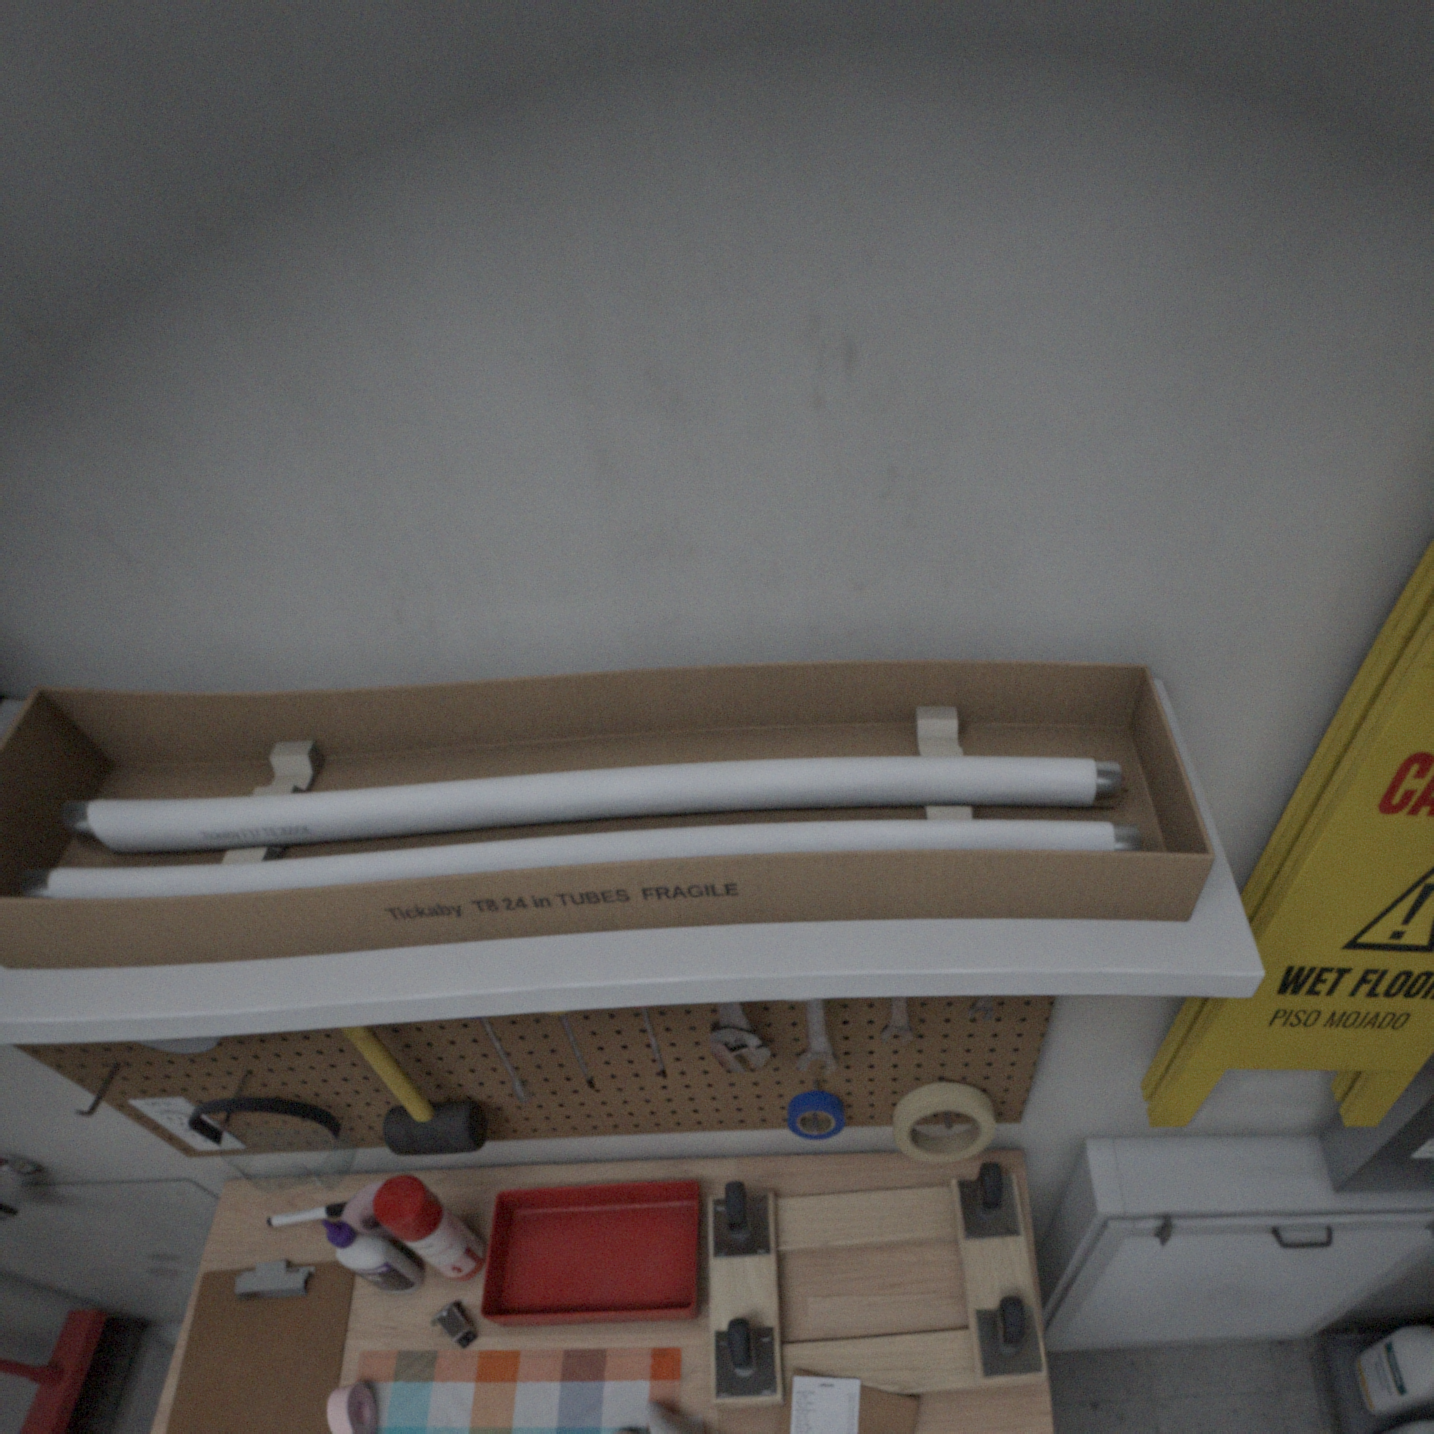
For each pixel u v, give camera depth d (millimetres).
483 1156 1075
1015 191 336
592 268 349
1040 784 431
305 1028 420
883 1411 953
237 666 486
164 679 493
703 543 440
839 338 367
